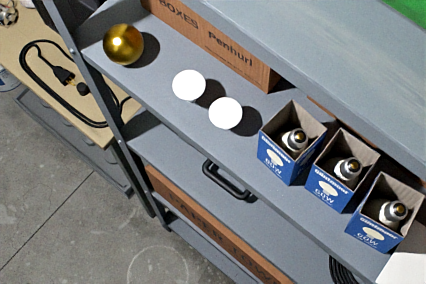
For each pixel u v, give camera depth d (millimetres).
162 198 1797
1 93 2499
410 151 482
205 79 975
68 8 949
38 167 2397
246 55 900
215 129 947
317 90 510
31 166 2398
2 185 2370
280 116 857
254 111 958
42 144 2429
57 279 2255
